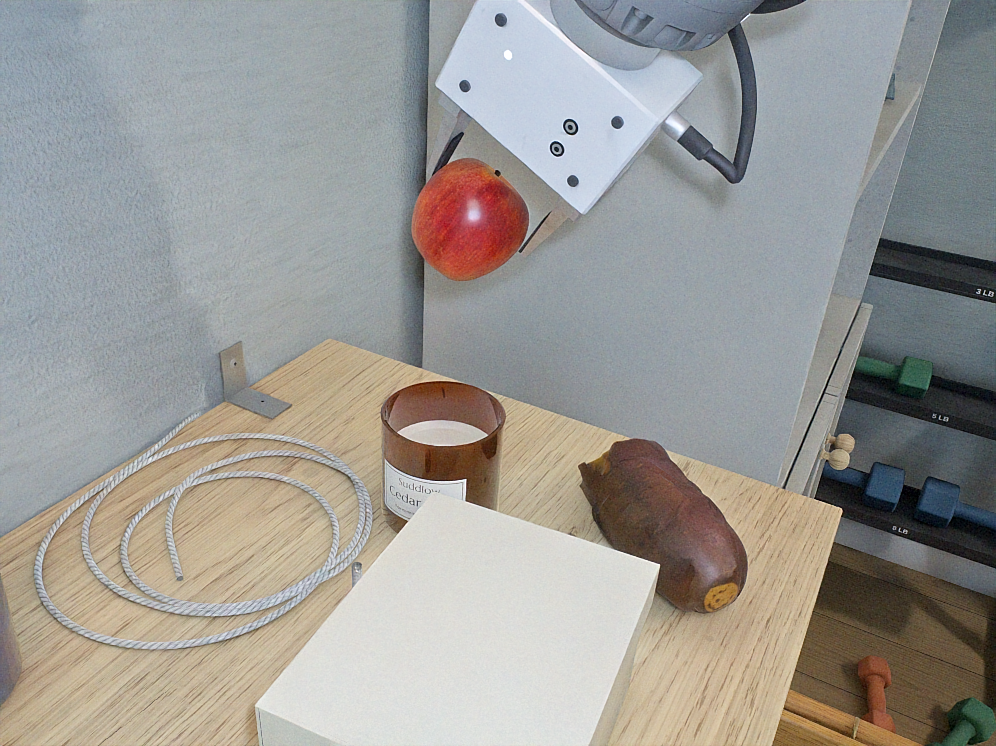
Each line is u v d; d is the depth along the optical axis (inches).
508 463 25.08
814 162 26.77
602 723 14.08
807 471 37.60
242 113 25.23
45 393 21.96
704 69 27.21
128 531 21.37
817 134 26.40
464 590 15.79
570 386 34.82
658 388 32.86
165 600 19.49
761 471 32.20
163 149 23.06
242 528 21.95
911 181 63.11
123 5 20.77
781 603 20.72
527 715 13.49
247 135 25.67
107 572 20.32
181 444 24.70
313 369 29.16
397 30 30.74
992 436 56.80
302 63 26.88
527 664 14.38
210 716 17.05
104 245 22.26
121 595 19.64
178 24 22.34
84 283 22.05
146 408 25.20
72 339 22.22
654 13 13.58
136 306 23.78
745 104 16.20
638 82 15.60
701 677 18.61
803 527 23.29
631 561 16.74
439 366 37.77
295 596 20.00
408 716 13.35
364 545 21.65
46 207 20.49
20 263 20.31
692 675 18.65
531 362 35.26
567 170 16.92
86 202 21.42
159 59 22.13
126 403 24.46
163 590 19.92
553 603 15.64
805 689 63.09
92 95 20.72
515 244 19.74
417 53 32.24
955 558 73.04
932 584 73.75
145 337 24.39
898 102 42.03
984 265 59.01
